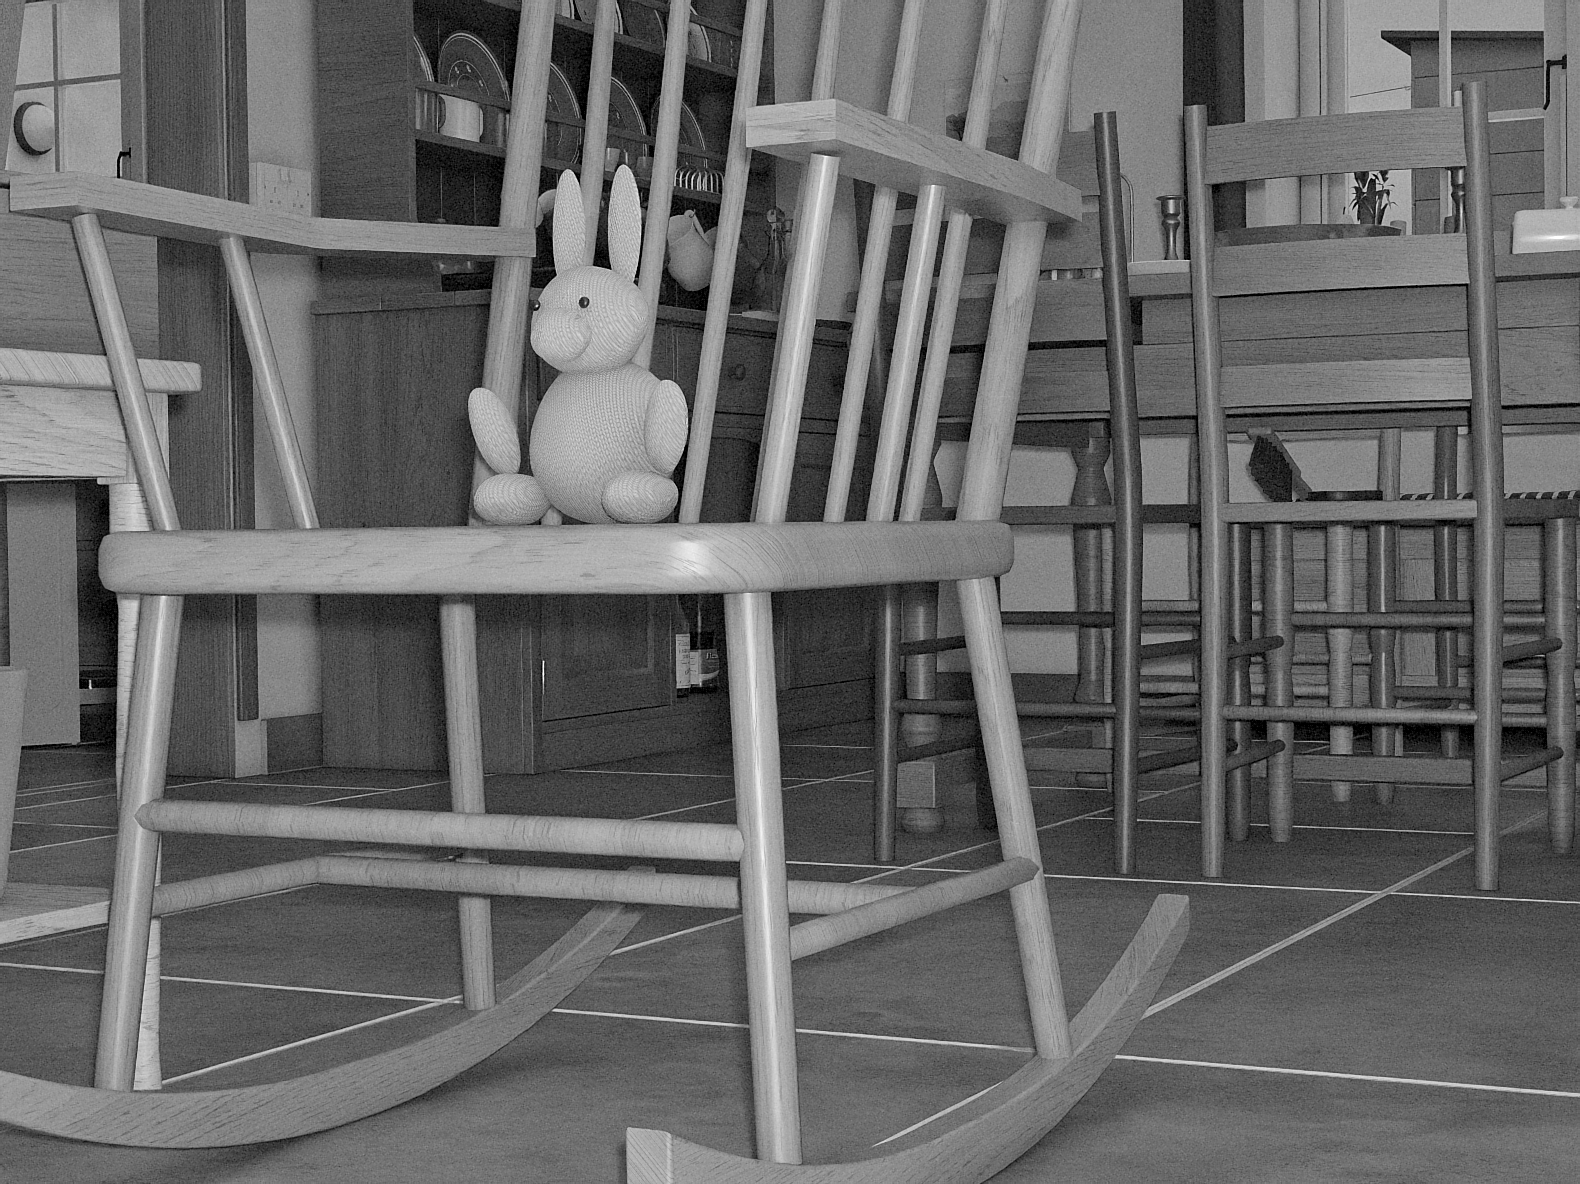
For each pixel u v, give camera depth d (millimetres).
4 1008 2440
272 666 4806
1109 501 4351
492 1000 2109
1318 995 2417
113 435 1938
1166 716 3642
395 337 4810
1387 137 3066
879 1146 1648
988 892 1788
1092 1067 1922
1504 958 2607
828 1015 2351
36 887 2016
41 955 2744
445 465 4769
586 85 5719
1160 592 5791
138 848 1722
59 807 4242
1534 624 3429
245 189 4718
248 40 4744
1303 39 5876
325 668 4903
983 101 1963
